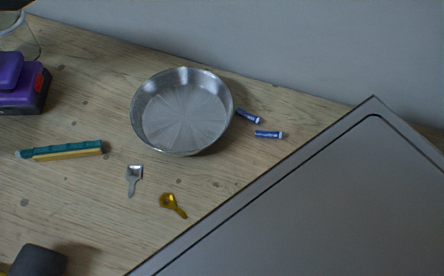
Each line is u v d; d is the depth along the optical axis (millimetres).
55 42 672
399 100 559
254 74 627
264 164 554
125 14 616
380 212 397
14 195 539
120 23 642
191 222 515
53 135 584
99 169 555
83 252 500
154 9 580
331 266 372
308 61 556
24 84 575
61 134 584
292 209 400
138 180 546
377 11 445
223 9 528
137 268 373
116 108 605
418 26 443
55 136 583
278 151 564
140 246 502
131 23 631
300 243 383
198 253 380
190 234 387
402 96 550
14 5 429
